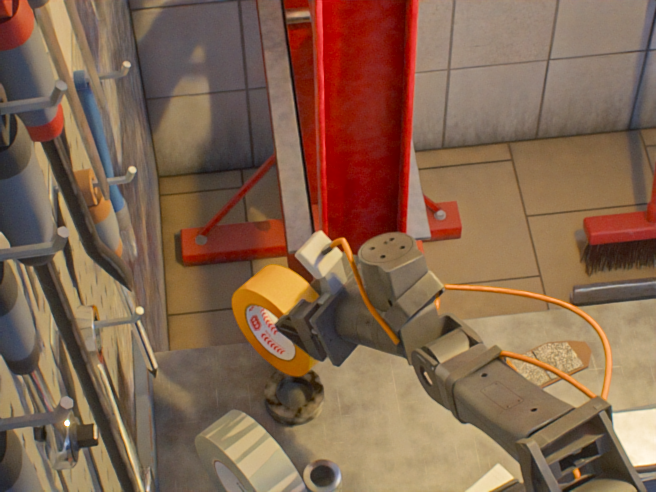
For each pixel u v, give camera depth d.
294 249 2.000
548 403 1.321
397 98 1.754
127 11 2.647
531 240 2.986
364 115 1.772
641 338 1.819
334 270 1.561
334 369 1.799
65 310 0.865
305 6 2.431
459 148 3.124
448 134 3.088
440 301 2.903
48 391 0.775
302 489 1.582
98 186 1.154
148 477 1.312
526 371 1.784
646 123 3.136
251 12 2.730
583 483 1.366
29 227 0.778
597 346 1.813
